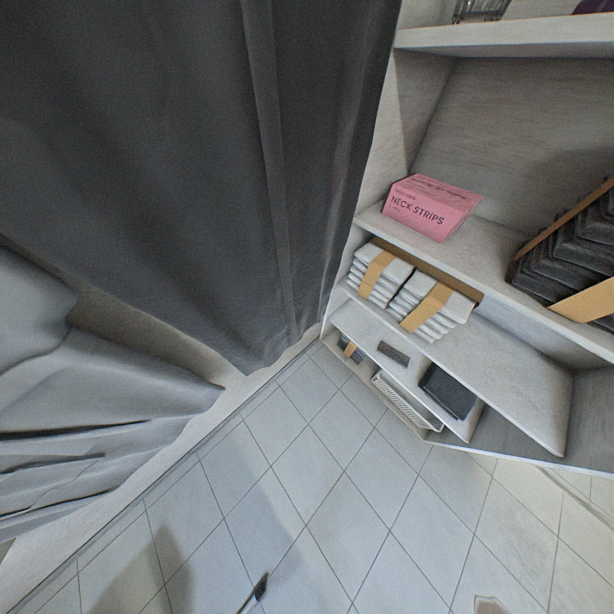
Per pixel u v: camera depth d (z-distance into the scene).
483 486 0.926
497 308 0.645
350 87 0.228
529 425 0.481
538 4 0.315
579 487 0.915
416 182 0.483
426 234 0.474
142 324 0.326
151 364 0.290
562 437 0.464
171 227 0.196
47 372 0.188
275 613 0.699
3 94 0.090
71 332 0.189
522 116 0.394
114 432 0.306
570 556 0.778
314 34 0.172
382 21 0.211
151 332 0.349
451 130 0.490
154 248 0.187
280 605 0.710
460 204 0.410
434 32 0.245
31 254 0.185
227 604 0.710
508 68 0.374
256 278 0.338
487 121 0.435
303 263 0.430
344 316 1.074
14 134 0.099
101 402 0.258
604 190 0.273
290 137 0.215
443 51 0.307
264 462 0.992
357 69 0.222
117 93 0.121
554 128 0.372
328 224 0.375
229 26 0.128
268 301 0.406
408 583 0.743
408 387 0.836
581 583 0.733
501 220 0.514
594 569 0.754
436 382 0.780
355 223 0.542
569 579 0.740
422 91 0.402
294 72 0.178
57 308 0.166
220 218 0.225
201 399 0.490
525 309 0.341
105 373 0.245
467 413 0.709
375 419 1.118
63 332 0.183
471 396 0.744
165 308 0.236
